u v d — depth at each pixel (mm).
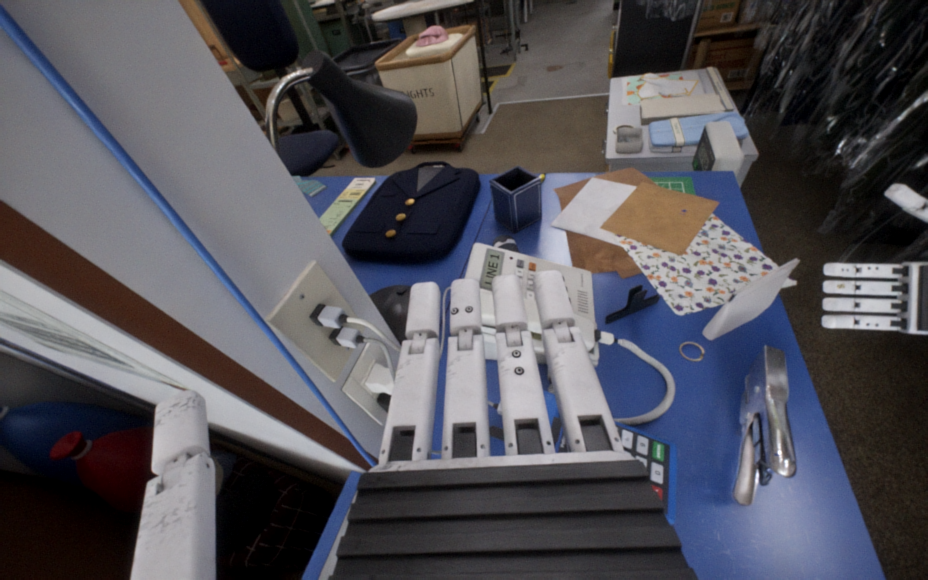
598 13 5119
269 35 1460
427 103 2624
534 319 460
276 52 1509
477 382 118
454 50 2410
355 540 73
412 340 141
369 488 83
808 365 1232
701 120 1434
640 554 66
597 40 4251
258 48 1508
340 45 5127
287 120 3144
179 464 109
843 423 1095
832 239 1578
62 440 903
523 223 733
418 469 89
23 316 240
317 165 1550
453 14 4600
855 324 379
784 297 1429
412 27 3159
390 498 81
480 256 575
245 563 856
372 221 810
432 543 70
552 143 2705
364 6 2958
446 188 846
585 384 112
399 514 76
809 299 1401
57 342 309
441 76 2431
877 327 373
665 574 62
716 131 962
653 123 1518
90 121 159
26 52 140
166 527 91
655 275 588
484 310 469
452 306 149
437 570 67
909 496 951
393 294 656
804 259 1535
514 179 740
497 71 4181
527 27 5388
